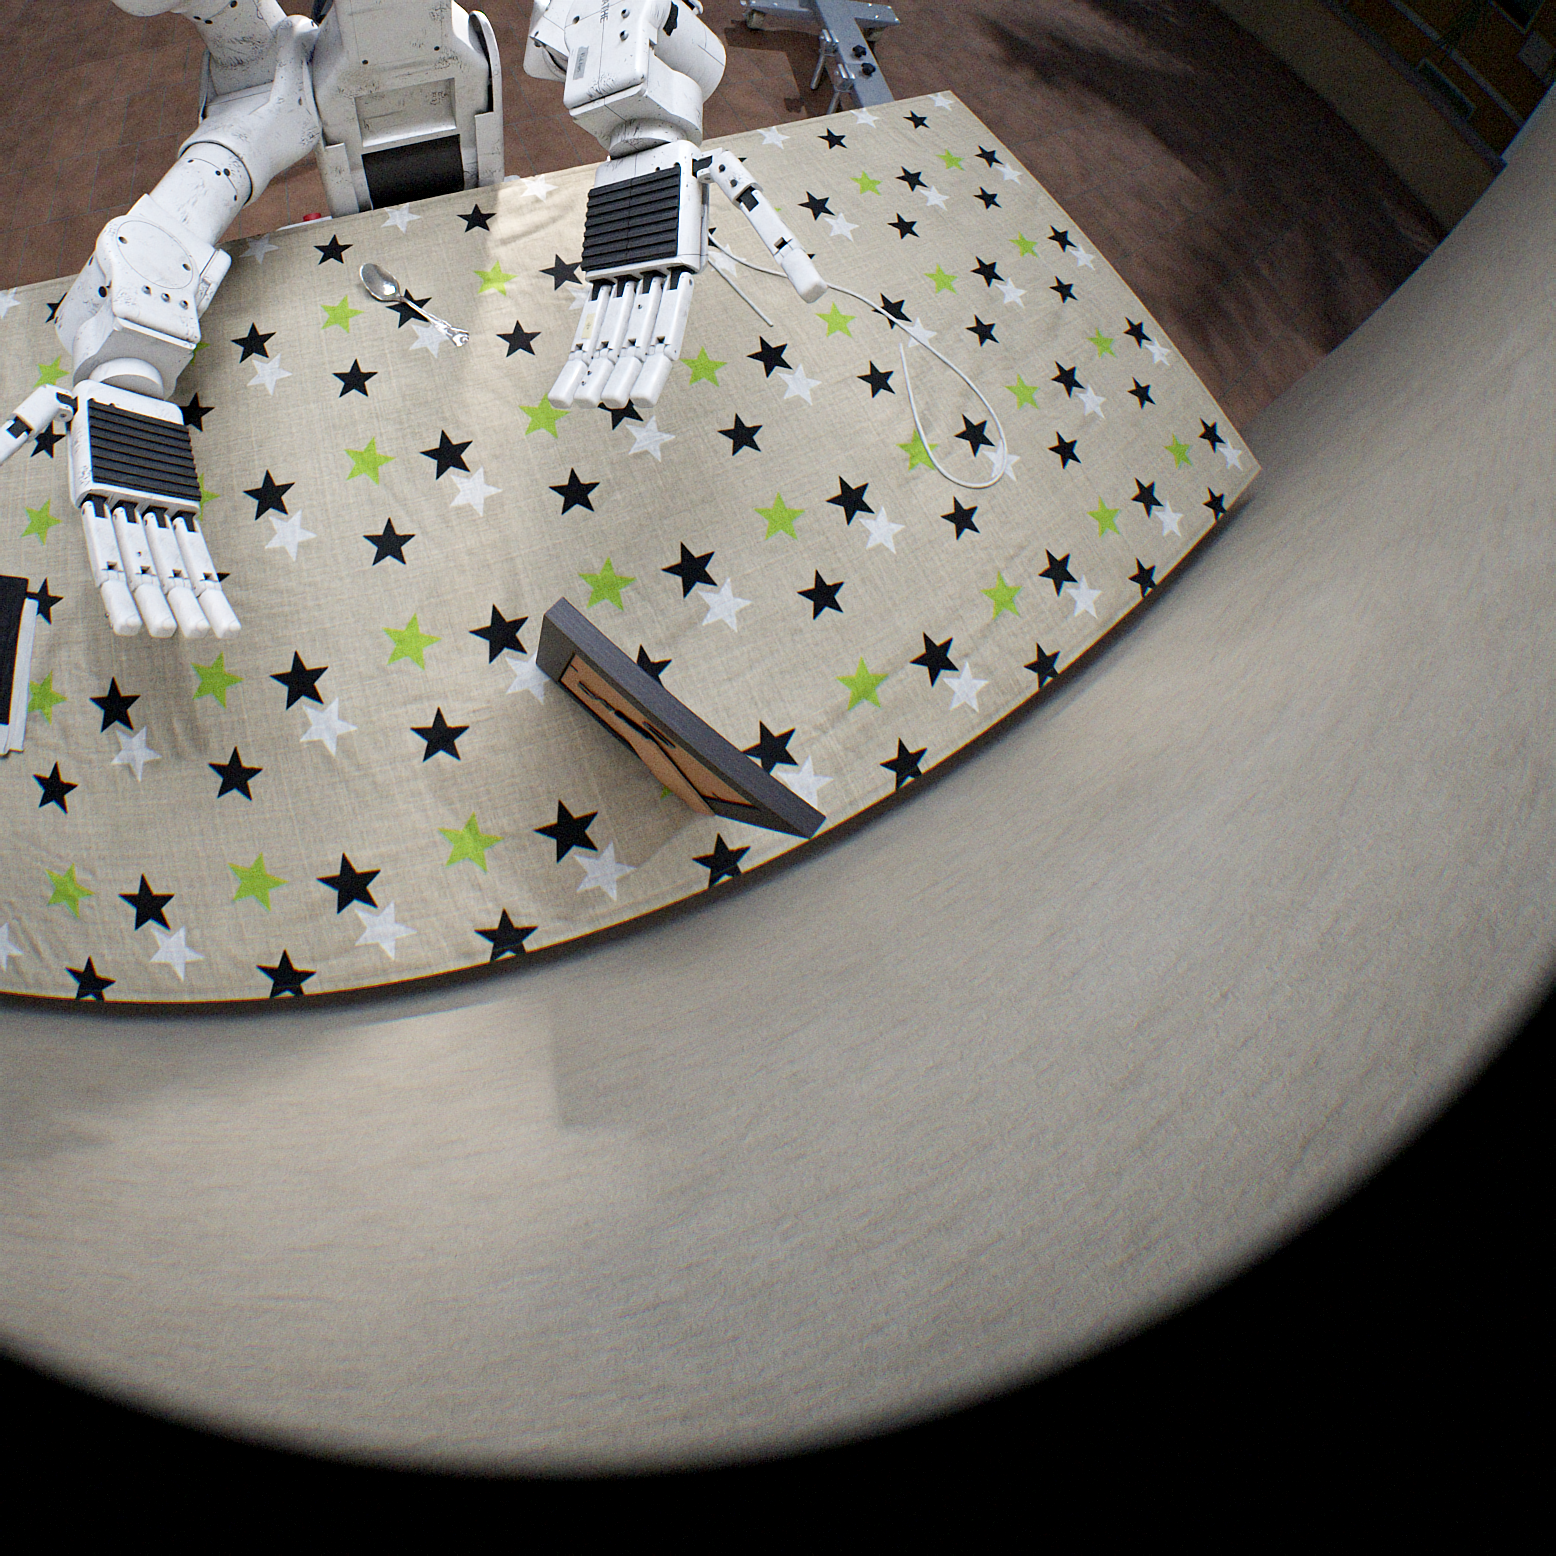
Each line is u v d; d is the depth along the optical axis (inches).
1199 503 20.96
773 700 17.87
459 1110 5.92
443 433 24.33
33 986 8.76
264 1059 8.19
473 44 29.22
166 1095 5.77
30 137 80.13
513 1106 5.92
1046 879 7.43
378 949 12.17
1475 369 9.70
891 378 26.22
